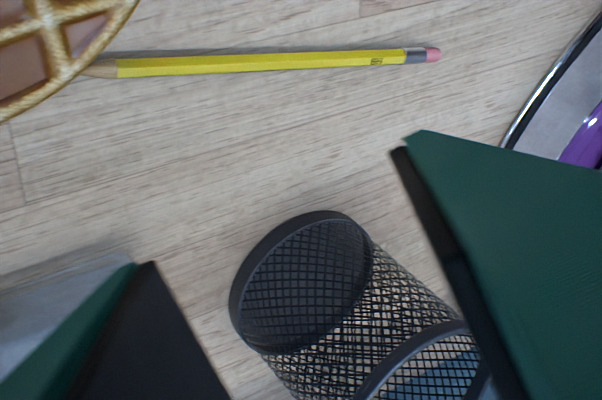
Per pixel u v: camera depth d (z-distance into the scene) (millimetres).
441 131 395
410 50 345
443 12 353
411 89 366
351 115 352
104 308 70
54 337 67
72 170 285
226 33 293
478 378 347
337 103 344
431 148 69
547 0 391
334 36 324
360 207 388
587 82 404
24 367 62
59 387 57
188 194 321
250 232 353
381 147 375
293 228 357
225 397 84
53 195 285
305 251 377
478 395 347
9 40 209
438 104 383
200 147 313
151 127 295
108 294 73
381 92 356
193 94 298
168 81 289
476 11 365
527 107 420
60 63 220
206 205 330
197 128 307
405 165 71
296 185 355
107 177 295
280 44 310
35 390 55
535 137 413
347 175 371
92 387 57
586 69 407
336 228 361
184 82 293
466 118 401
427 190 61
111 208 303
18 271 293
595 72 404
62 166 282
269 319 387
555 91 412
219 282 358
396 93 362
